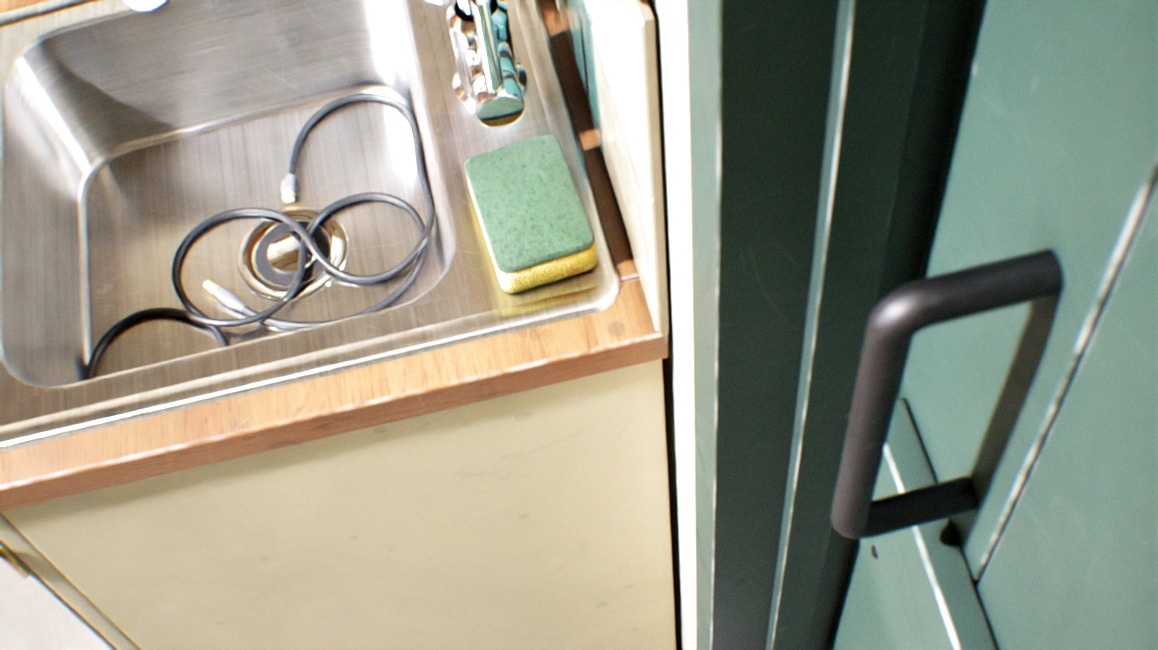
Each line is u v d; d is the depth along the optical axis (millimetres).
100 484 911
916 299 464
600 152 992
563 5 1010
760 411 721
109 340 1108
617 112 836
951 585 647
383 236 1140
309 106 1217
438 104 1021
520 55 1040
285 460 947
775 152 541
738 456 760
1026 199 483
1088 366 461
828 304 622
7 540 959
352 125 1202
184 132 1210
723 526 836
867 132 523
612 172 946
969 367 590
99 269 1144
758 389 701
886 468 689
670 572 1272
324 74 1199
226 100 1196
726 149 533
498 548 1143
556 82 1022
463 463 1007
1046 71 439
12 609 1807
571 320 923
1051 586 543
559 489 1077
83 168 1191
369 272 1123
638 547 1206
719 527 836
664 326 904
